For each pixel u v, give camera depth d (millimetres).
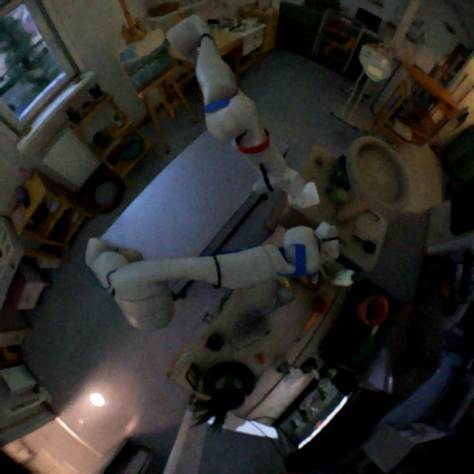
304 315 726
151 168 1963
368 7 2619
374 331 621
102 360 1243
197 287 1533
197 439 579
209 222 894
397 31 1222
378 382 635
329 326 695
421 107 1754
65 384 1050
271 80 2458
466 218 894
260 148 381
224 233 1697
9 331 907
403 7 1860
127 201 1836
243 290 782
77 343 1286
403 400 447
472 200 859
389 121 1534
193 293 1515
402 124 1515
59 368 1128
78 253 1642
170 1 1302
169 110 1738
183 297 1453
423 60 2642
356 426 244
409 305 980
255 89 2377
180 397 1136
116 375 1191
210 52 347
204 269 285
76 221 1637
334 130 2102
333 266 798
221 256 320
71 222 1642
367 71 1305
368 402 285
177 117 2217
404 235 1588
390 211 578
